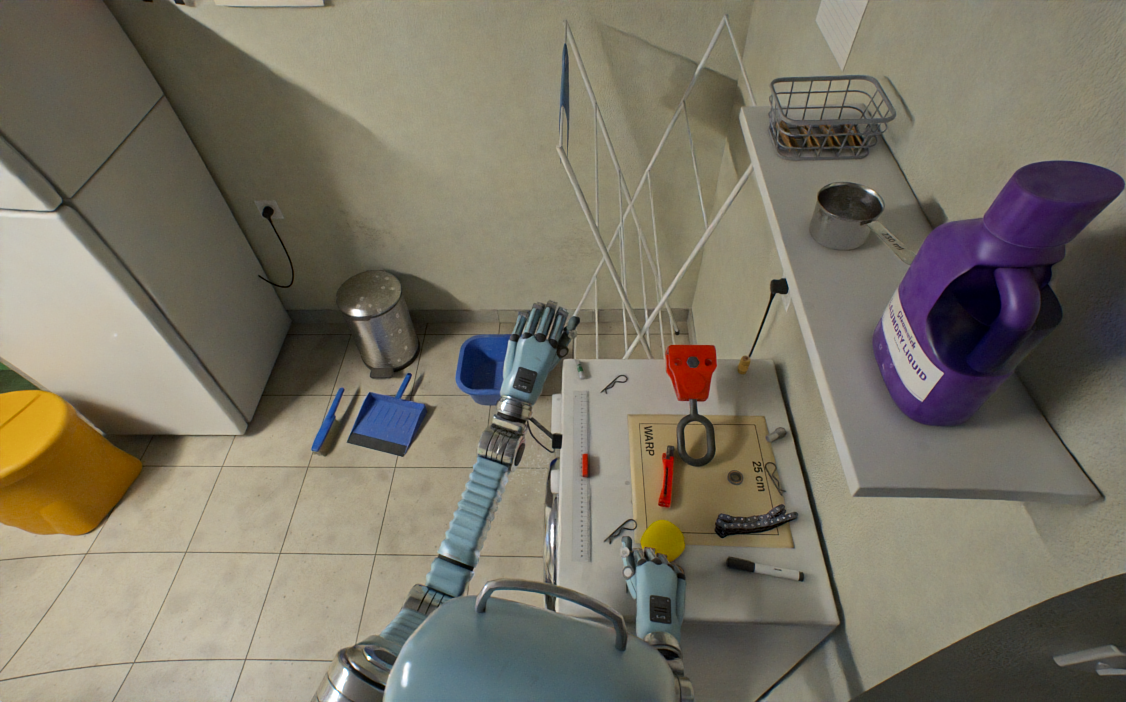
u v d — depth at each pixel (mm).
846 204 821
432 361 2600
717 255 2123
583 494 1255
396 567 2047
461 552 954
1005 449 606
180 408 2222
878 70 973
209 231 2137
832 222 769
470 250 2413
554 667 377
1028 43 678
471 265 2475
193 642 1931
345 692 575
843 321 719
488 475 1002
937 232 576
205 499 2240
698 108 1925
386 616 1950
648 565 1001
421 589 918
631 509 1232
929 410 604
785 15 1420
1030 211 477
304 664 1872
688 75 1846
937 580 813
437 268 2495
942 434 619
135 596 2032
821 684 1208
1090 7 624
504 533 2103
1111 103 587
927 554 834
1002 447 608
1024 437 614
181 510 2216
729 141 1959
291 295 2653
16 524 2099
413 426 2392
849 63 1078
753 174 1680
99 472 2144
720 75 1842
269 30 1791
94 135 1666
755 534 1188
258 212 2308
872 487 588
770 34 1532
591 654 397
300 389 2538
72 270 1698
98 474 2141
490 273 2505
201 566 2082
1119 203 568
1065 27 642
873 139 948
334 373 2583
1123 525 567
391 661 619
